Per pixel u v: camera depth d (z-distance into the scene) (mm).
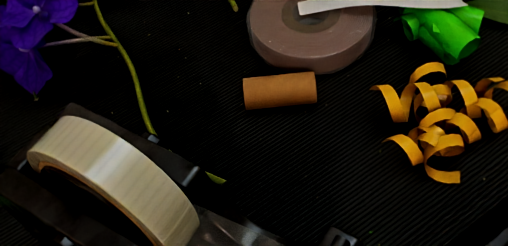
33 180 287
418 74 390
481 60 427
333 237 243
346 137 395
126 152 251
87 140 252
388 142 389
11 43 454
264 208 367
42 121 434
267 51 437
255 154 395
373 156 383
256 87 401
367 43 445
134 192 247
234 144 401
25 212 280
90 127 257
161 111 429
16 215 314
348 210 359
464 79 416
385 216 353
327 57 421
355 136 395
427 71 387
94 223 268
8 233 375
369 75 428
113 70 461
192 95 435
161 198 254
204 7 500
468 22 410
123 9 510
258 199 371
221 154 398
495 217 586
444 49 409
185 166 283
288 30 441
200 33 479
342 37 429
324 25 439
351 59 435
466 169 369
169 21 492
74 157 247
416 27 427
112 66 465
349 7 450
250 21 451
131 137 298
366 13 443
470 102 367
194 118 420
